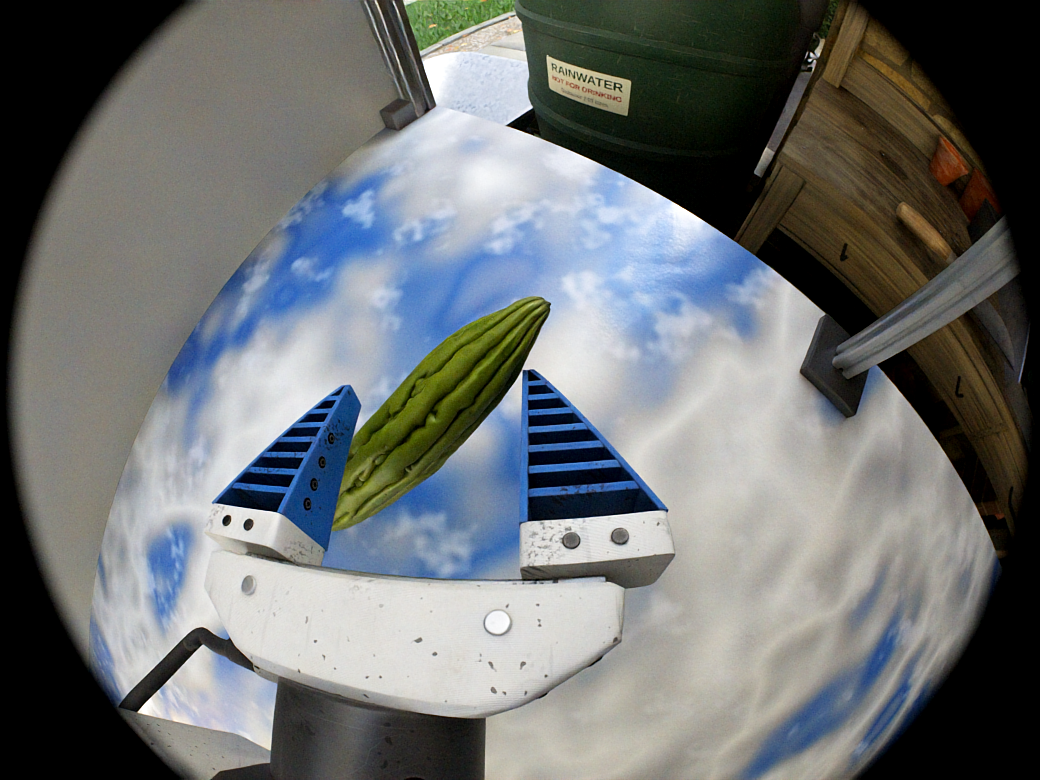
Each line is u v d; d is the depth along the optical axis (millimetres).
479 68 881
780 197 374
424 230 283
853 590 170
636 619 191
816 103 342
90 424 199
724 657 175
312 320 271
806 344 225
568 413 122
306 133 269
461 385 125
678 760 152
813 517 192
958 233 256
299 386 256
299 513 104
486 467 227
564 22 337
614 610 67
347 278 279
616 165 571
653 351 236
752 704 158
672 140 474
